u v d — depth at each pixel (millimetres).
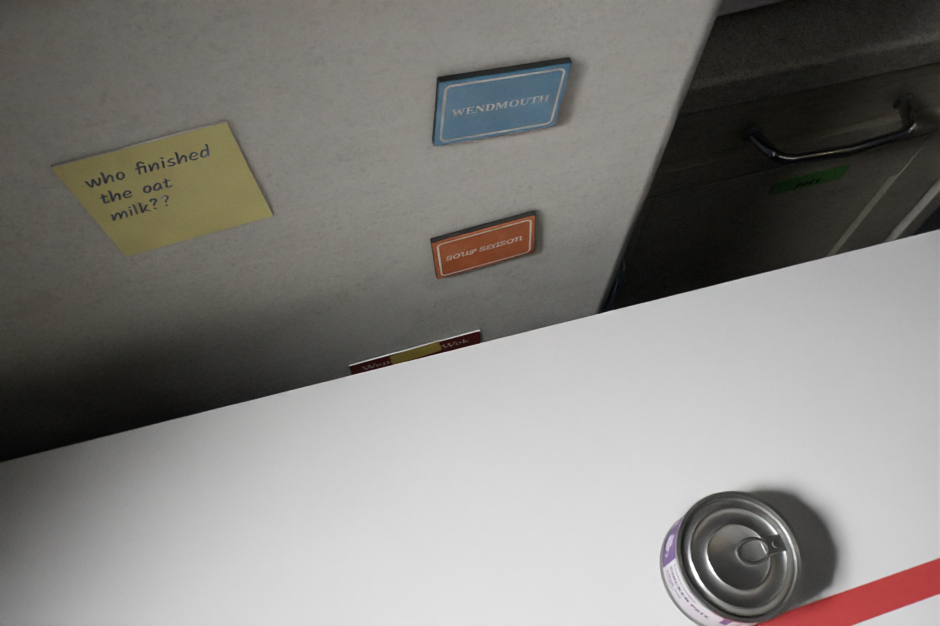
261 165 397
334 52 350
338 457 483
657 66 421
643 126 463
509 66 387
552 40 382
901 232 1066
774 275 558
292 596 445
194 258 446
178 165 379
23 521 457
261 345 550
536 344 524
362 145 407
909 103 786
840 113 799
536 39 379
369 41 350
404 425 494
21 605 436
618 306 1042
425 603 446
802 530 475
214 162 384
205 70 338
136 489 468
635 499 479
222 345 535
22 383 503
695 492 483
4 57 305
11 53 305
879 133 839
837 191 943
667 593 455
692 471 489
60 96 328
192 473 474
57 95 327
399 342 607
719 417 506
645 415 505
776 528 442
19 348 470
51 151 351
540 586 453
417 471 481
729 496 447
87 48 313
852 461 497
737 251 1004
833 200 960
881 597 459
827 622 452
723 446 497
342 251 482
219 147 376
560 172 478
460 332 623
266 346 553
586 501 477
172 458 478
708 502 447
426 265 524
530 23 369
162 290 463
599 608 449
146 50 321
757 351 529
